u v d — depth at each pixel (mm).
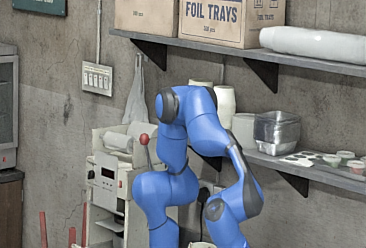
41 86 4045
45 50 3998
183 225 3428
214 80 3240
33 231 4195
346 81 2814
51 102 3999
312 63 2586
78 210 3919
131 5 3162
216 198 2364
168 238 2888
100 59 3715
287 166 2689
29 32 4079
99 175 3167
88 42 3764
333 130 2868
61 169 3986
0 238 4144
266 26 2866
